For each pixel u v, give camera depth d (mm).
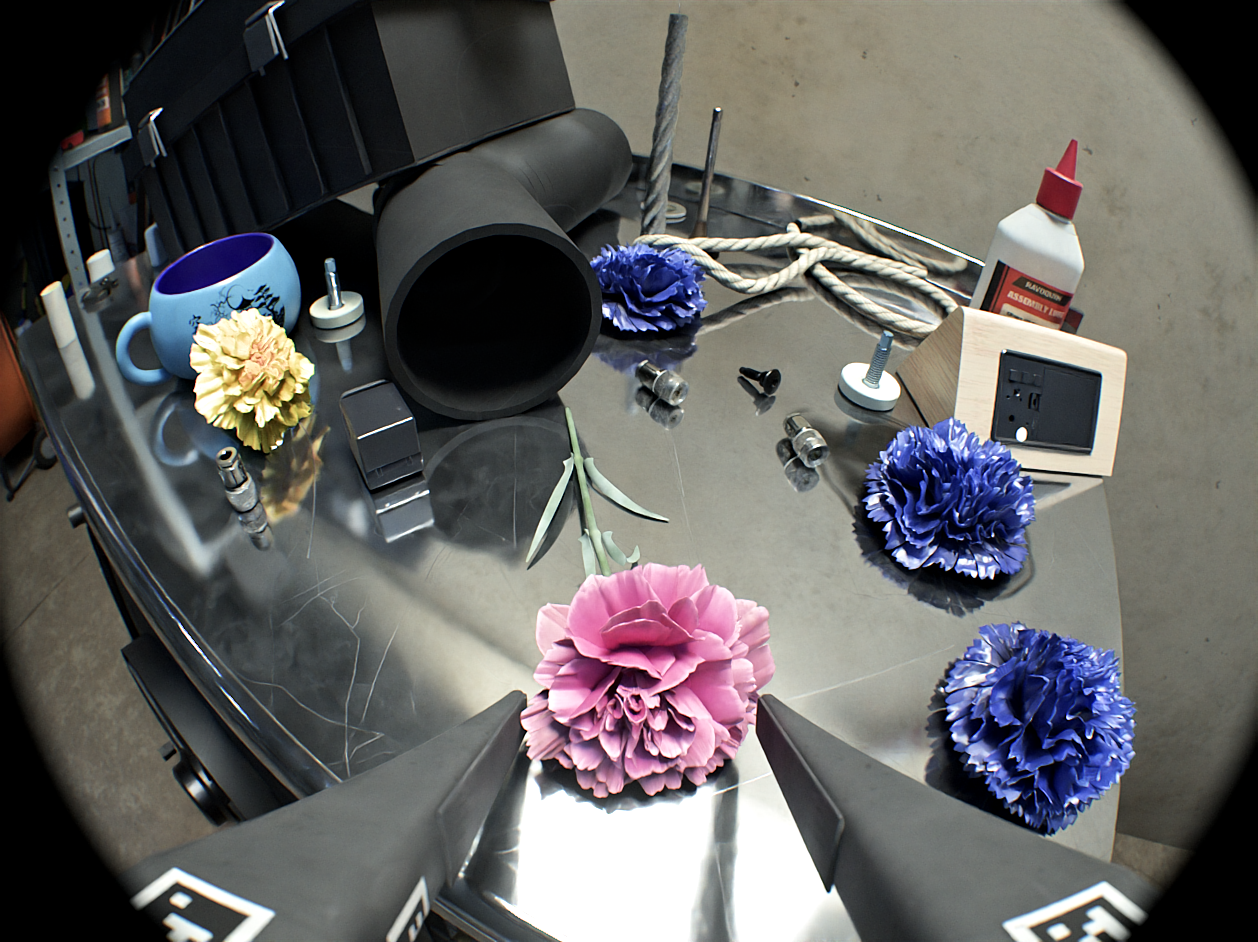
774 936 133
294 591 203
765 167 571
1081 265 322
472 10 300
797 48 473
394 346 241
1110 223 411
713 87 539
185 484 233
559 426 292
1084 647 173
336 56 241
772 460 290
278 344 253
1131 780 760
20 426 1147
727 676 155
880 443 308
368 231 470
